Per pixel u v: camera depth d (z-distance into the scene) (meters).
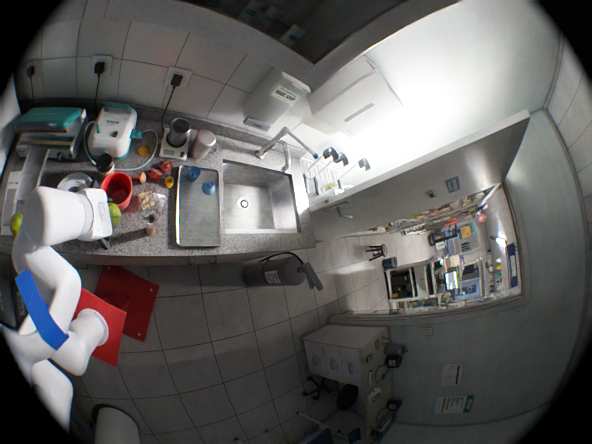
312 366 1.583
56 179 0.274
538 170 0.649
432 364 1.144
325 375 1.452
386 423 1.109
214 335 1.250
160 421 0.581
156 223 0.536
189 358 1.039
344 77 0.567
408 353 1.352
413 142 1.144
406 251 4.622
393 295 3.191
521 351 0.515
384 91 0.564
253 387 1.243
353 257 2.815
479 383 0.710
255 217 1.052
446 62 0.485
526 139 0.705
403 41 0.434
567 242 0.393
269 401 1.257
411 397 1.164
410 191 0.944
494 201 3.706
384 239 3.785
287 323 1.734
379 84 0.531
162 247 0.529
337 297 2.324
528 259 0.705
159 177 0.561
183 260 0.877
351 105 0.633
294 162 1.109
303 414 1.380
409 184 0.849
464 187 0.964
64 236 0.121
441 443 0.485
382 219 1.507
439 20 0.303
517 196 0.825
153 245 0.509
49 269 0.083
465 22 0.262
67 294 0.097
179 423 0.671
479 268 6.365
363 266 2.938
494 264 5.394
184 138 0.613
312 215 1.161
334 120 0.711
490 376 0.658
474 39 0.317
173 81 0.448
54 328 0.055
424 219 3.084
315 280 1.150
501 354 0.672
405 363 1.344
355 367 1.244
